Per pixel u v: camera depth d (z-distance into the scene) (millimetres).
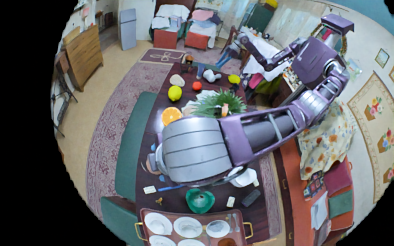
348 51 809
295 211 533
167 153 78
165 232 102
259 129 134
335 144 538
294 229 368
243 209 305
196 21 1926
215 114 531
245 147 105
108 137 546
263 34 2650
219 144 94
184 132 82
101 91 726
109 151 478
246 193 368
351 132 499
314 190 562
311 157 646
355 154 553
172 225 156
